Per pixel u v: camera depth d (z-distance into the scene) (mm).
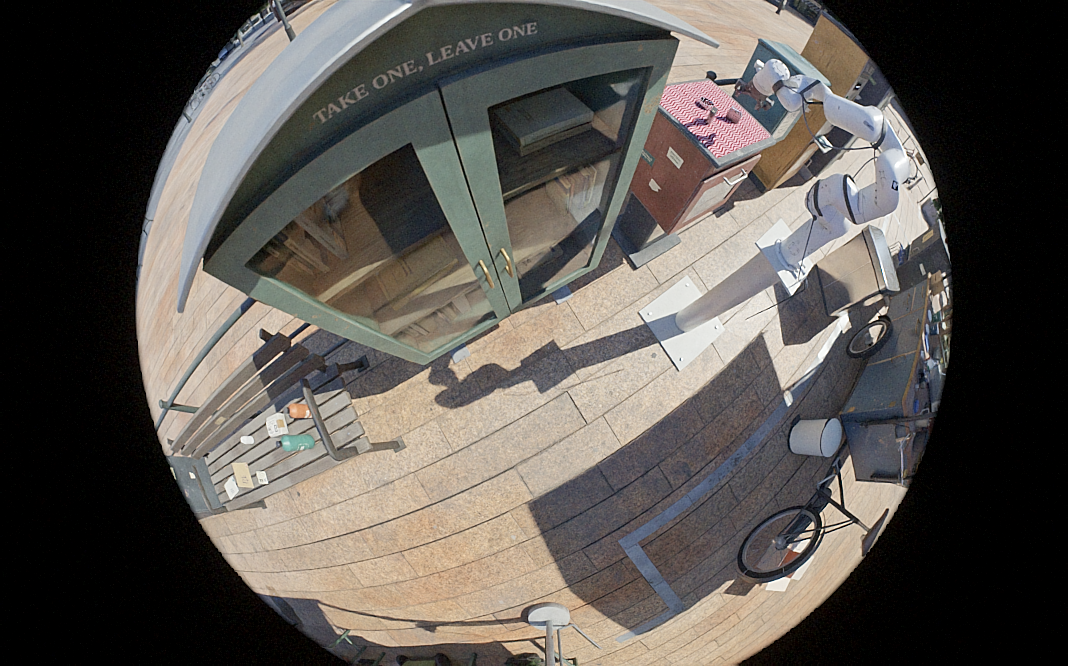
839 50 630
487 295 896
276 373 965
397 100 271
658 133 988
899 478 565
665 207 1215
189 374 659
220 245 221
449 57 260
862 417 1023
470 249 628
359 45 151
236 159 166
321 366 1170
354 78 216
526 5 233
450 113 315
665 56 368
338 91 216
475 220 549
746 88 651
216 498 964
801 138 1388
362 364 1620
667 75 416
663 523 1377
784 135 1242
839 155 1770
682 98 916
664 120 918
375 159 309
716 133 861
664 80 427
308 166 250
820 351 1665
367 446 1102
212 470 913
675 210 1165
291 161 245
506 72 298
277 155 223
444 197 448
